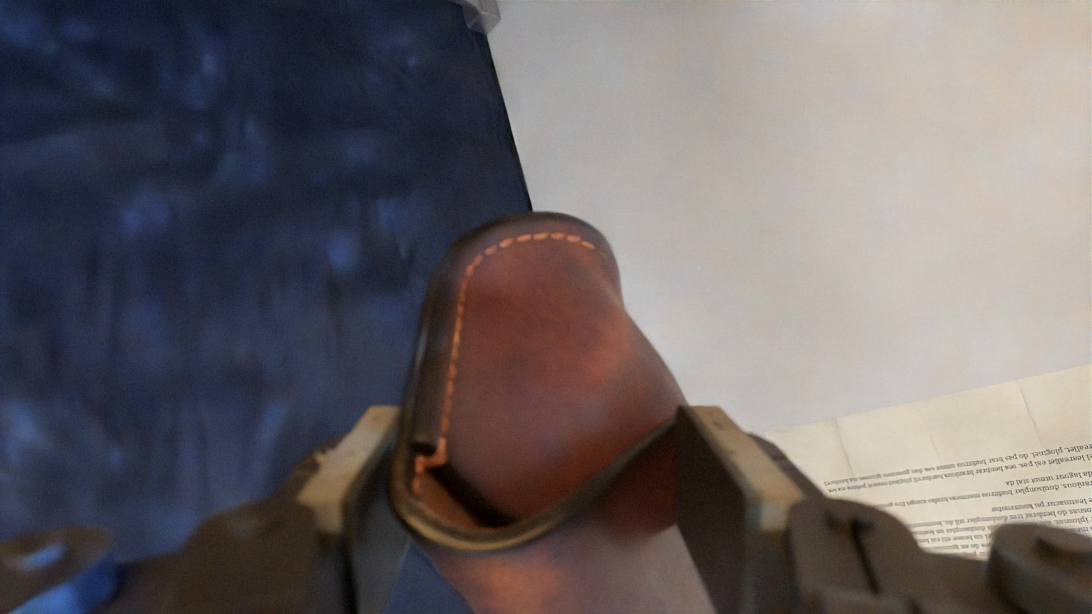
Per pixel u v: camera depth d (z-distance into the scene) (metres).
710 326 0.473
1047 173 0.325
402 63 0.551
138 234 0.360
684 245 0.487
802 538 0.060
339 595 0.069
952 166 0.356
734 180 0.454
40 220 0.329
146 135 0.379
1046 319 0.328
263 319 0.391
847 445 0.404
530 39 0.599
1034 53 0.326
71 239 0.335
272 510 0.062
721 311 0.466
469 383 0.104
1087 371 0.316
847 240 0.400
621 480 0.090
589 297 0.129
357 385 0.423
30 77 0.343
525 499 0.101
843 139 0.399
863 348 0.395
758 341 0.446
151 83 0.392
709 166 0.468
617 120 0.529
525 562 0.079
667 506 0.104
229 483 0.352
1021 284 0.335
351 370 0.423
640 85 0.510
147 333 0.343
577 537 0.082
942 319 0.363
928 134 0.364
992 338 0.346
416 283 0.484
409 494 0.082
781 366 0.435
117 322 0.334
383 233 0.485
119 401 0.324
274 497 0.079
